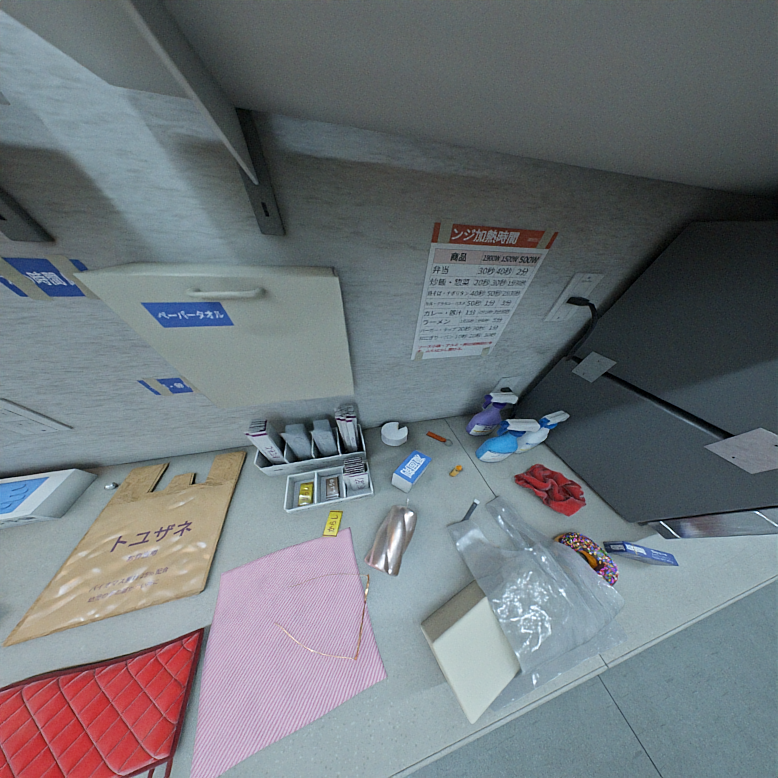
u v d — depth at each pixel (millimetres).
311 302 256
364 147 223
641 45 101
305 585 392
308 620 357
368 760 266
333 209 257
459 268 347
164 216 231
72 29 112
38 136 179
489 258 345
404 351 469
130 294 210
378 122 188
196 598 372
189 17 101
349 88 145
